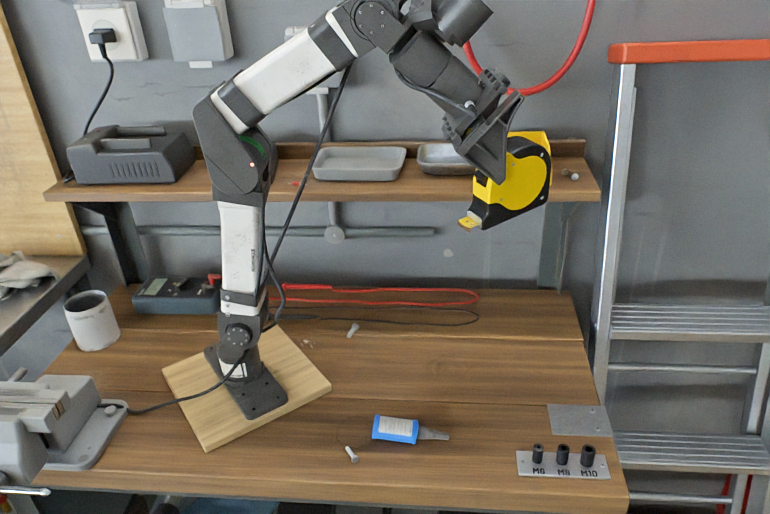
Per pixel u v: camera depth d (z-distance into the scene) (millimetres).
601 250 1018
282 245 1250
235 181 741
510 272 1231
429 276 1255
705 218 1129
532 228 1174
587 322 1277
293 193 973
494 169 748
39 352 1479
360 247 1234
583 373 959
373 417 896
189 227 1233
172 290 1160
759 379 1109
